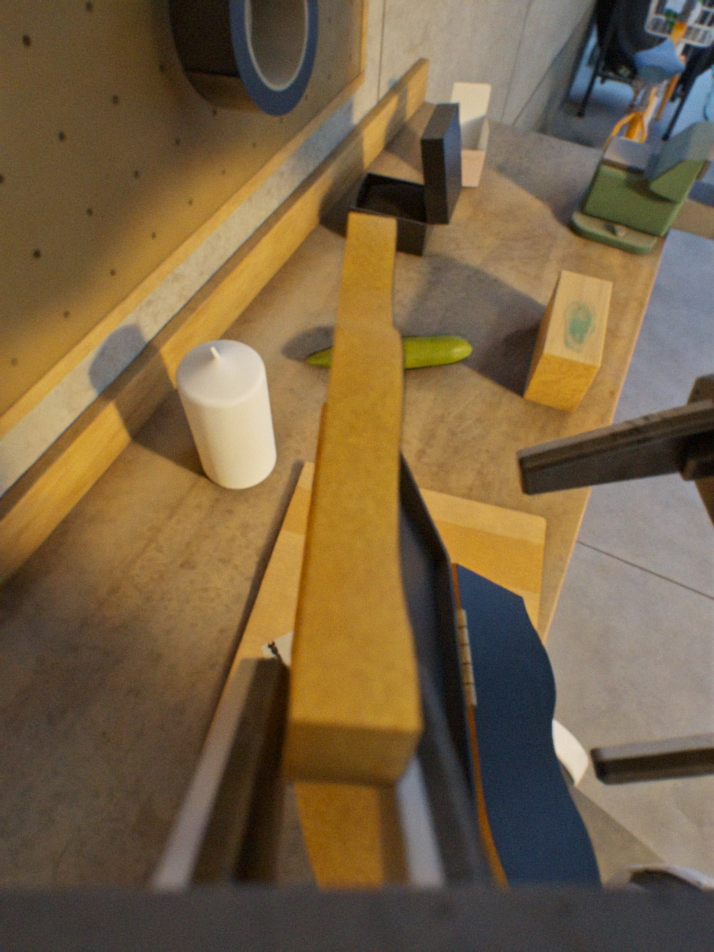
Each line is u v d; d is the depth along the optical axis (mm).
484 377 643
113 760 426
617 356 670
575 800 1029
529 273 741
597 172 740
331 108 667
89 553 511
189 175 492
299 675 64
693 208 733
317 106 641
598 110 2696
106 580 499
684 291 2040
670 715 1278
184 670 462
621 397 1764
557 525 548
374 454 103
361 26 660
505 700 236
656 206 738
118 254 452
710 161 664
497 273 738
